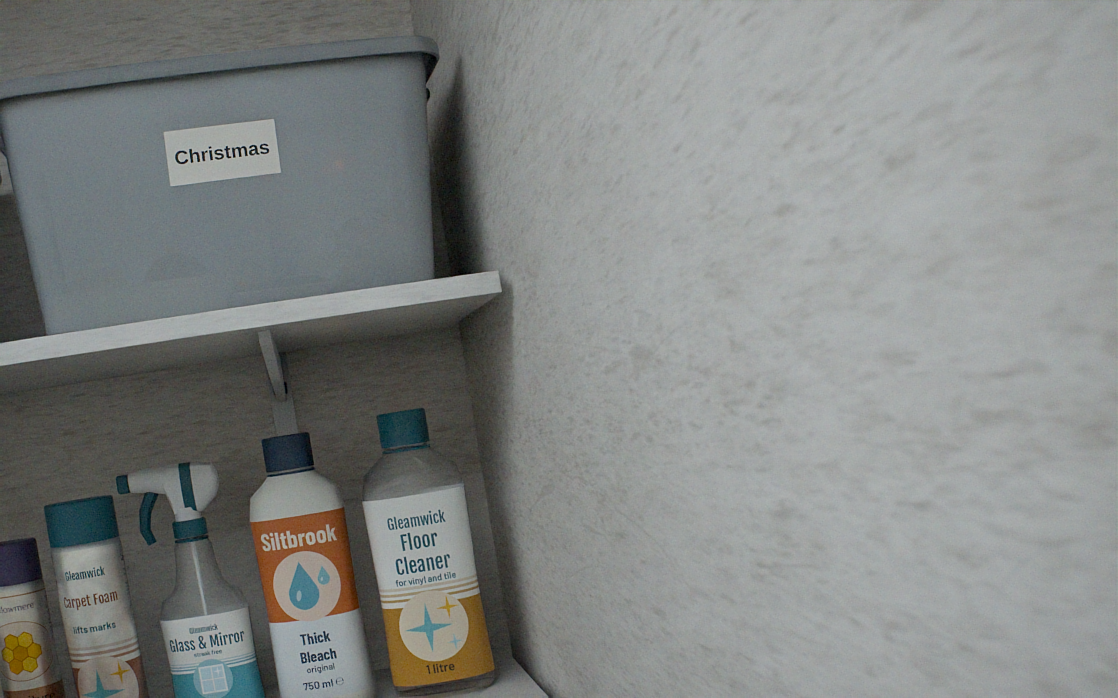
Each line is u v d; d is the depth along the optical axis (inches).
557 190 29.52
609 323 26.67
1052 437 11.10
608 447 28.50
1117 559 10.32
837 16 13.99
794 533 17.95
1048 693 11.68
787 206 16.39
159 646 47.57
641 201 22.93
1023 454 11.64
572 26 25.74
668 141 20.83
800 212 16.00
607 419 28.18
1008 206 11.24
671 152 20.77
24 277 47.14
